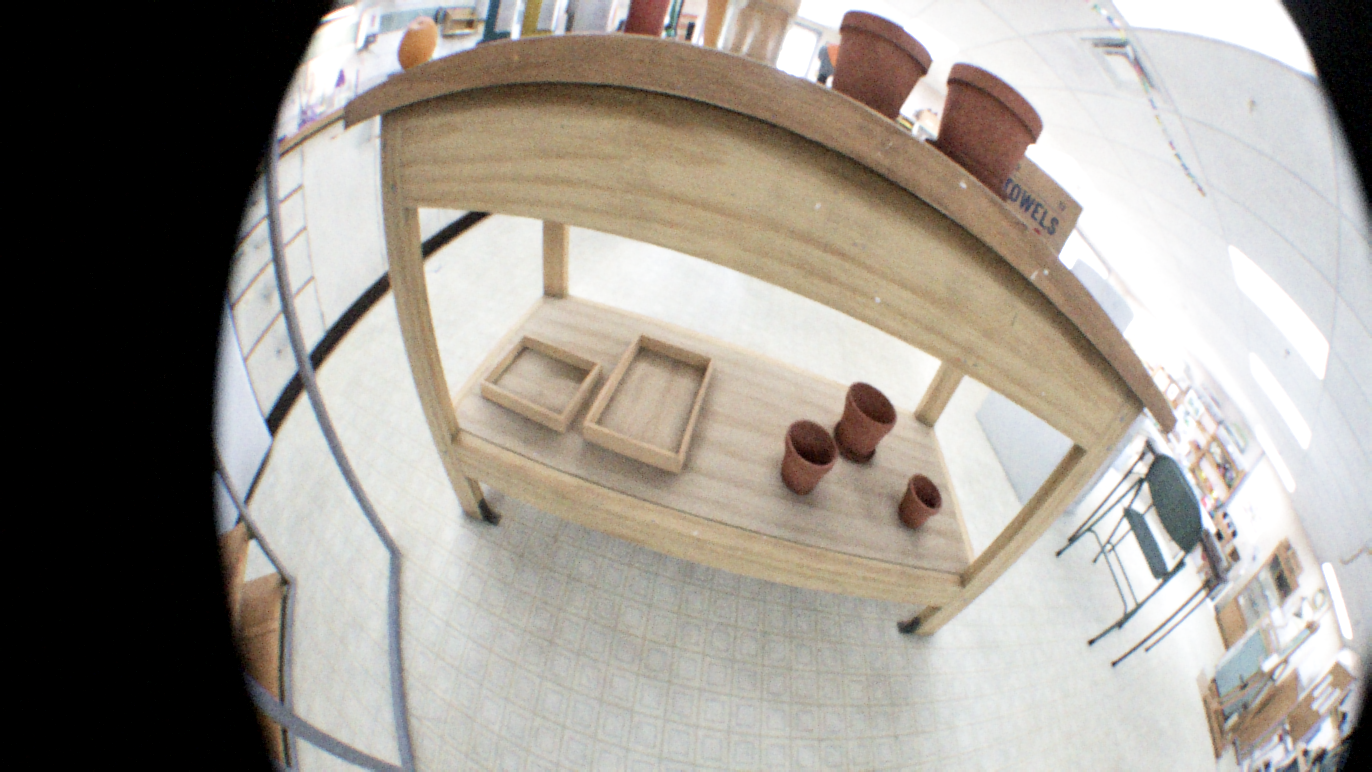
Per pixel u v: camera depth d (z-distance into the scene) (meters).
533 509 0.733
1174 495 0.961
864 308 0.388
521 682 0.497
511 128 0.217
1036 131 0.247
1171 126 0.885
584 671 0.586
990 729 0.834
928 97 4.231
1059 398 0.463
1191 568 3.167
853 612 0.950
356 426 0.461
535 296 1.208
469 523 0.611
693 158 0.283
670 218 0.317
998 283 0.363
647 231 0.322
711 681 0.698
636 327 0.935
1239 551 2.551
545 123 0.228
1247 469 2.619
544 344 0.708
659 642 0.703
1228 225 0.920
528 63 0.155
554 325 0.804
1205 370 3.712
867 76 0.242
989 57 2.123
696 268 1.868
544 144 0.241
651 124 0.256
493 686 0.455
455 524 0.585
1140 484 1.225
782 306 1.944
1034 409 0.476
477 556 0.583
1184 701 1.201
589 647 0.621
